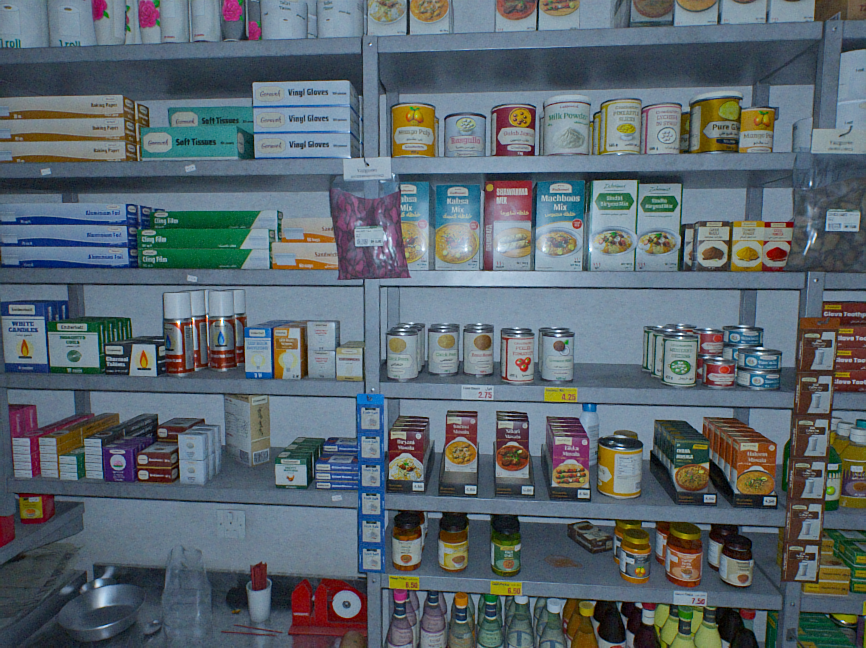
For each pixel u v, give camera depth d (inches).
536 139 59.42
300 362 51.78
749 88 57.01
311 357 52.45
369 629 53.18
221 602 64.85
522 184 48.19
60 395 67.43
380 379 51.16
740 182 53.26
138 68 52.02
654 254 50.23
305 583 60.86
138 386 52.98
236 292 57.60
